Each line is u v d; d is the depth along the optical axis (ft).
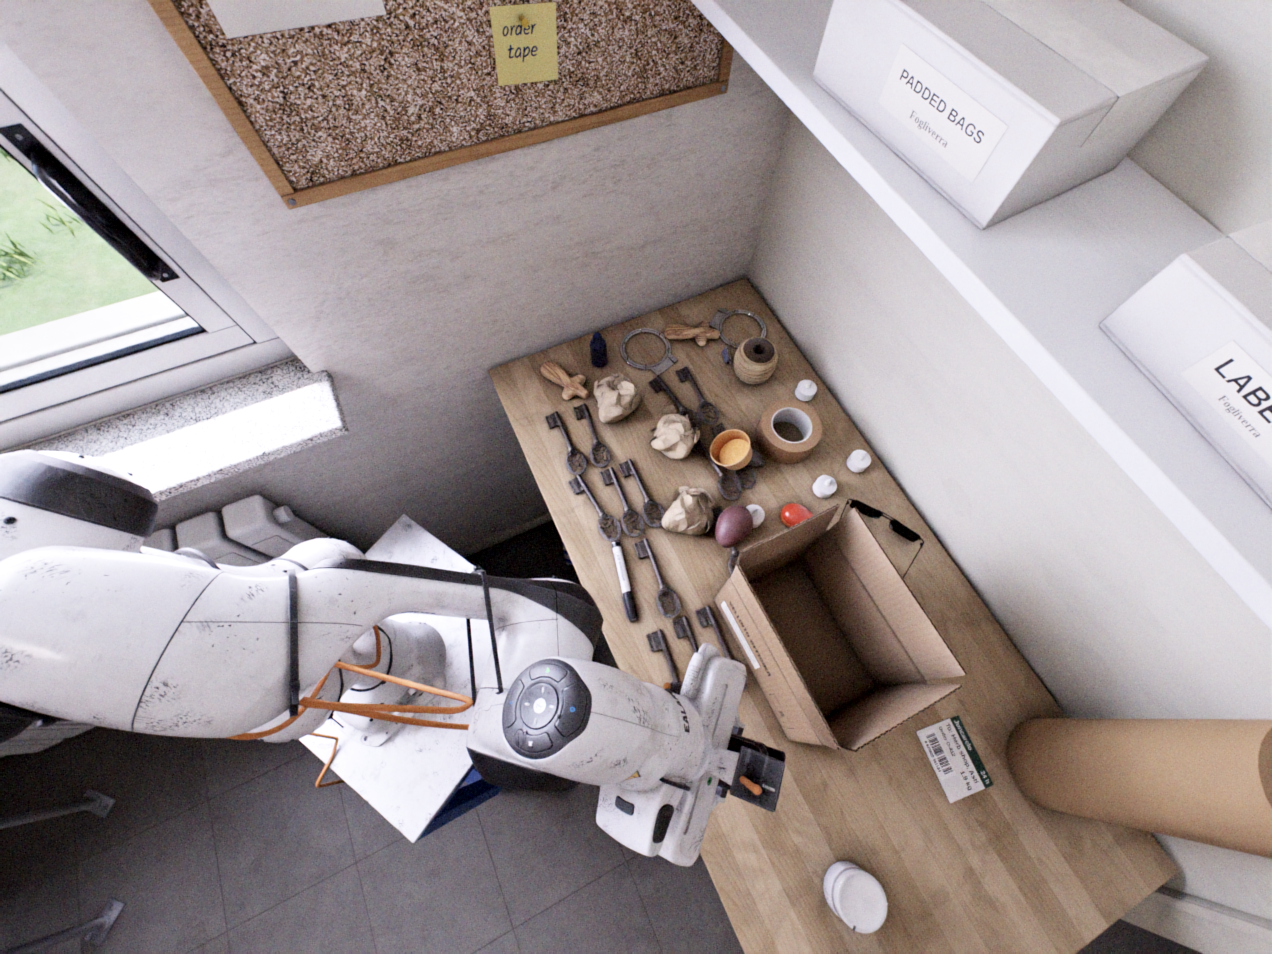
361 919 4.507
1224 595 1.847
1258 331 1.045
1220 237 1.471
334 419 2.752
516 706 1.273
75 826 4.693
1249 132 1.365
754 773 1.567
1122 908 2.356
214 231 2.076
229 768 4.920
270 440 2.689
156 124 1.738
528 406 3.292
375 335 2.837
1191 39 1.393
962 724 2.637
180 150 1.821
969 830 2.455
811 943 2.261
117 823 4.714
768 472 3.171
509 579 1.579
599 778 1.276
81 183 1.894
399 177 2.173
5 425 2.498
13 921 4.411
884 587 2.246
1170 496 1.156
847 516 2.304
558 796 4.934
